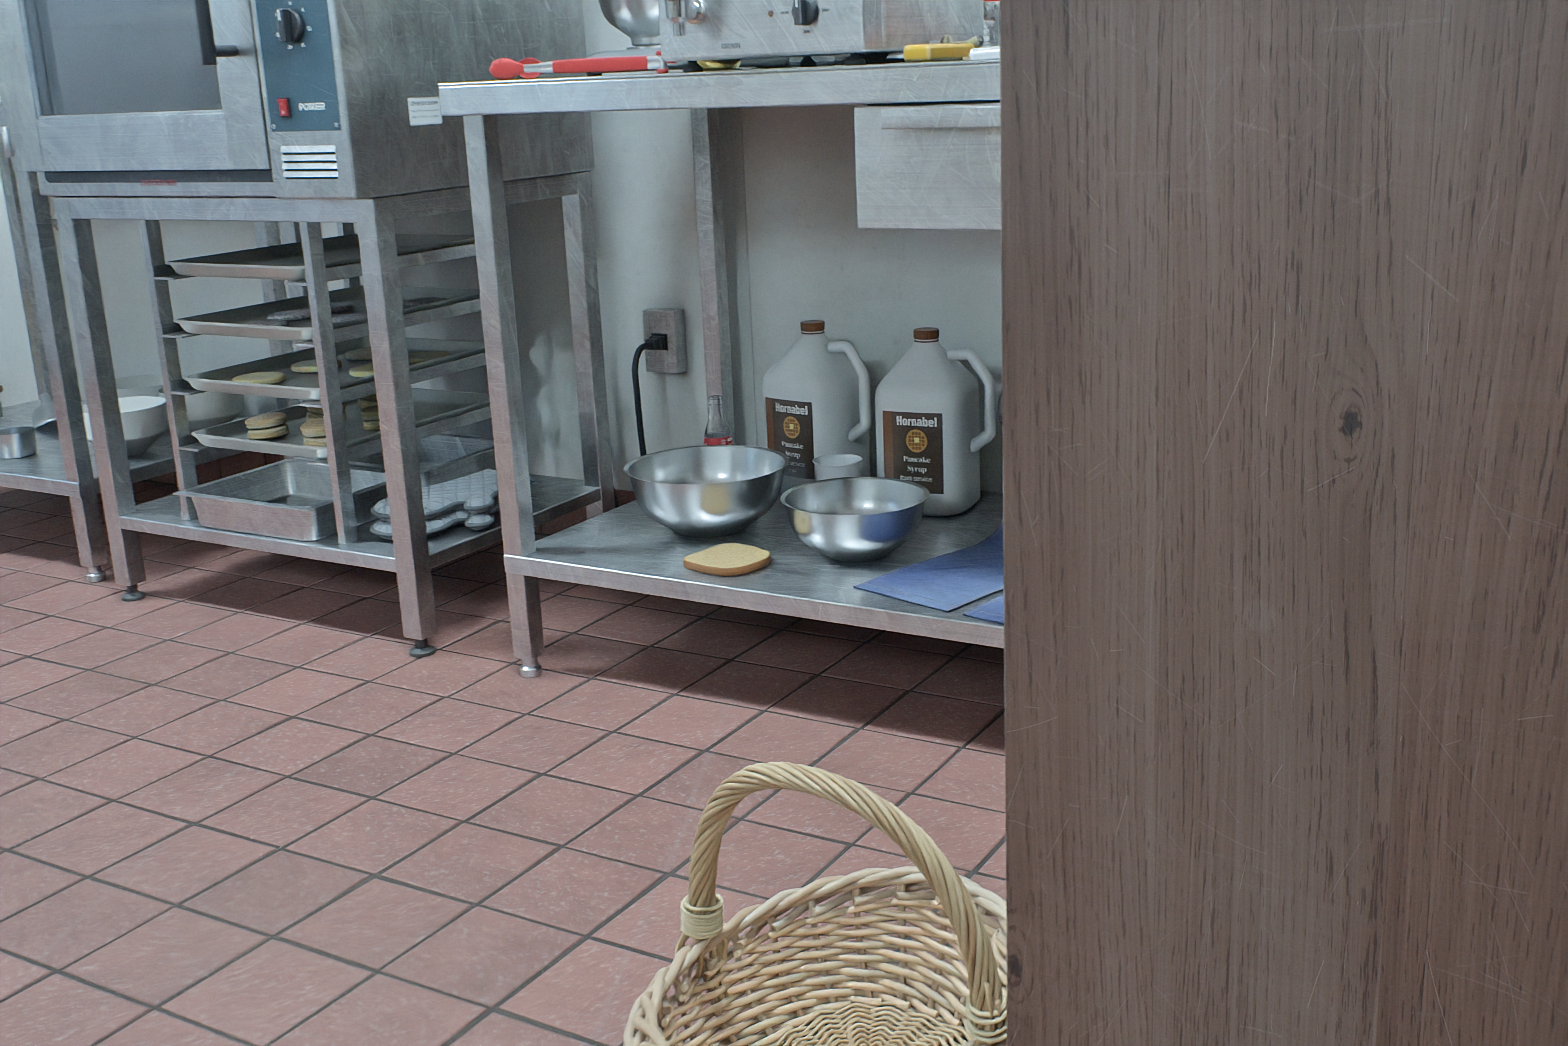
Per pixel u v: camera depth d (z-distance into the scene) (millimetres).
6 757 2326
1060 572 696
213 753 2312
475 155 2329
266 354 3616
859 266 2804
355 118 2377
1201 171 622
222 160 2515
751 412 2993
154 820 2104
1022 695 721
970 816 2014
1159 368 651
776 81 2016
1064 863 732
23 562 3302
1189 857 699
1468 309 586
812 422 2675
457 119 2561
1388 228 593
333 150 2387
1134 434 663
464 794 2139
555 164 2778
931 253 2729
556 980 1692
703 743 2267
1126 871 717
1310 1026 691
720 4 2042
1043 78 645
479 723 2373
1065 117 644
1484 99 566
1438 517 610
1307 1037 693
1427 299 593
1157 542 670
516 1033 1602
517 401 2435
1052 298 666
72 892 1924
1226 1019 710
